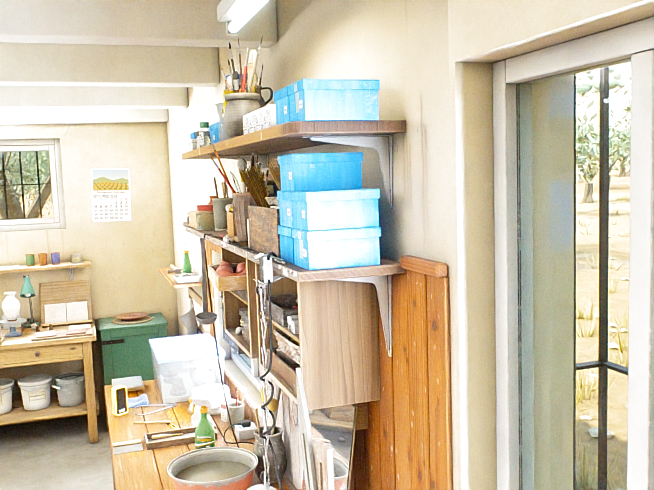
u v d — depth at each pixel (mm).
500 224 1377
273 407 2593
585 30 1074
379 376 1763
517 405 1401
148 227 5745
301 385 1645
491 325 1418
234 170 3327
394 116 1613
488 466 1444
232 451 2699
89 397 5067
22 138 5386
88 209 5584
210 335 4072
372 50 1706
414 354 1568
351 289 1718
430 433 1518
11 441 5185
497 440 1439
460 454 1423
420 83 1481
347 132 1513
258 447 2630
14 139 5442
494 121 1373
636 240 1039
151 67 3396
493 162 1388
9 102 4205
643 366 1042
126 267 5716
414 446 1600
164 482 2679
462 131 1360
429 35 1430
